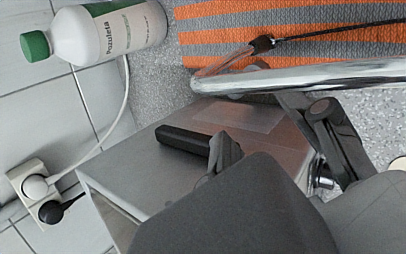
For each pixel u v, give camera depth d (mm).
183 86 370
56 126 386
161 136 214
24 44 219
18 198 338
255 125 224
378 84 61
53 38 234
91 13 248
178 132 204
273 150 187
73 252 440
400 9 168
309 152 182
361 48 200
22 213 355
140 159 203
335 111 87
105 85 448
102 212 217
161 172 181
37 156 366
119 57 444
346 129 86
